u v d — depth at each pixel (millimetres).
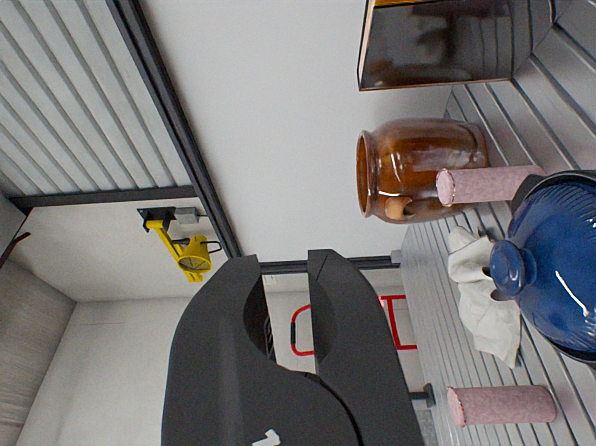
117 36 1012
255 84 734
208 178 942
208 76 717
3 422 1902
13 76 1112
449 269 630
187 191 1511
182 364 101
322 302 136
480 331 626
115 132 1279
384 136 635
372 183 627
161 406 2032
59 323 2337
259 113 793
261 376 96
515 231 342
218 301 127
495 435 649
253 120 808
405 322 2257
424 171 602
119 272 2188
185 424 85
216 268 2178
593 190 284
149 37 636
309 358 2151
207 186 931
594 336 274
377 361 97
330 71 715
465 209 663
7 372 1955
